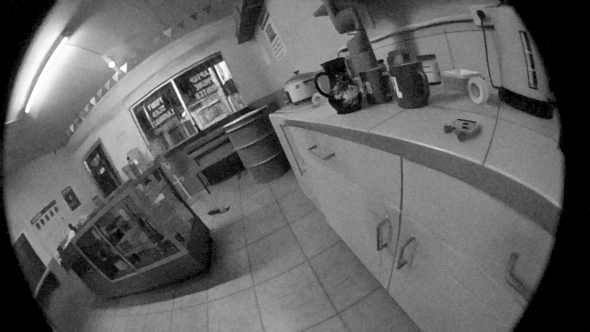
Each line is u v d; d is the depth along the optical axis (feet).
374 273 1.923
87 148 5.974
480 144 0.342
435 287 0.674
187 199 9.159
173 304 2.827
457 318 0.384
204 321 2.323
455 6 0.474
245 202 6.186
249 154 6.300
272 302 2.478
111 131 6.507
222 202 6.972
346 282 2.327
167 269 3.133
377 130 0.832
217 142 8.724
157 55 6.197
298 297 2.418
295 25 3.423
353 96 1.219
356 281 2.259
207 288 3.166
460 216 0.457
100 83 4.423
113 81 5.305
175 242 2.980
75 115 4.186
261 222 4.778
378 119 0.962
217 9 5.452
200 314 2.500
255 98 8.773
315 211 4.280
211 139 8.582
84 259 2.940
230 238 4.635
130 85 6.180
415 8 0.958
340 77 1.208
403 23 1.278
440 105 0.749
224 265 3.727
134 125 7.024
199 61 7.270
